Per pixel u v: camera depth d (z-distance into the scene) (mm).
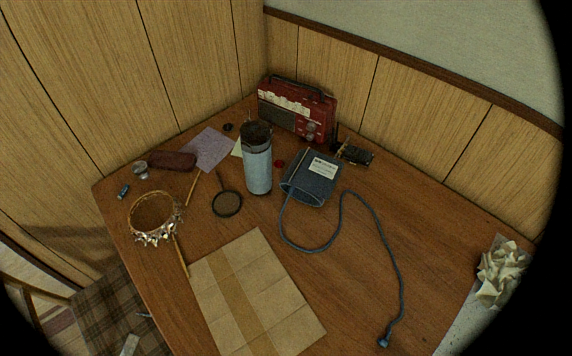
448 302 539
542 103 481
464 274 580
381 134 896
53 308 1159
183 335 535
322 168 770
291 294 588
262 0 1007
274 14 995
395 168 837
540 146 518
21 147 670
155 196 812
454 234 659
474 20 527
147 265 655
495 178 646
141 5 724
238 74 1113
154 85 877
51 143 728
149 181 856
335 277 613
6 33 531
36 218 792
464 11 535
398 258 631
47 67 633
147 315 791
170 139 1035
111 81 771
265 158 677
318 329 530
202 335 535
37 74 623
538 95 483
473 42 551
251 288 603
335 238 685
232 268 640
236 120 1054
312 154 808
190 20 850
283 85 942
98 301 826
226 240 699
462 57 586
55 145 739
